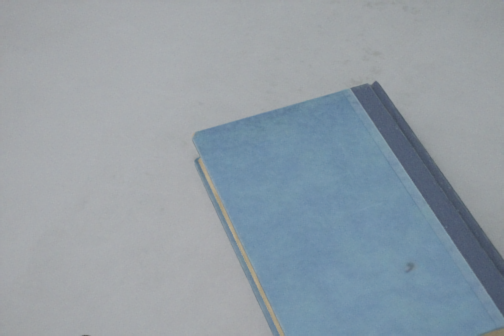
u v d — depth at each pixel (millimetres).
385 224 573
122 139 669
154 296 577
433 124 673
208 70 718
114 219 619
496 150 654
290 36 743
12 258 599
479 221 612
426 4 767
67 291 580
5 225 617
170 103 693
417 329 522
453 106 685
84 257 598
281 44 737
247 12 765
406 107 686
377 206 583
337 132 628
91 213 623
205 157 615
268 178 601
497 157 650
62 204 629
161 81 710
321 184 597
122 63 725
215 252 599
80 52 735
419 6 766
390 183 596
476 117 677
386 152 614
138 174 646
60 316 568
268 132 629
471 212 617
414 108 685
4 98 701
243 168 608
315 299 537
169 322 564
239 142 624
